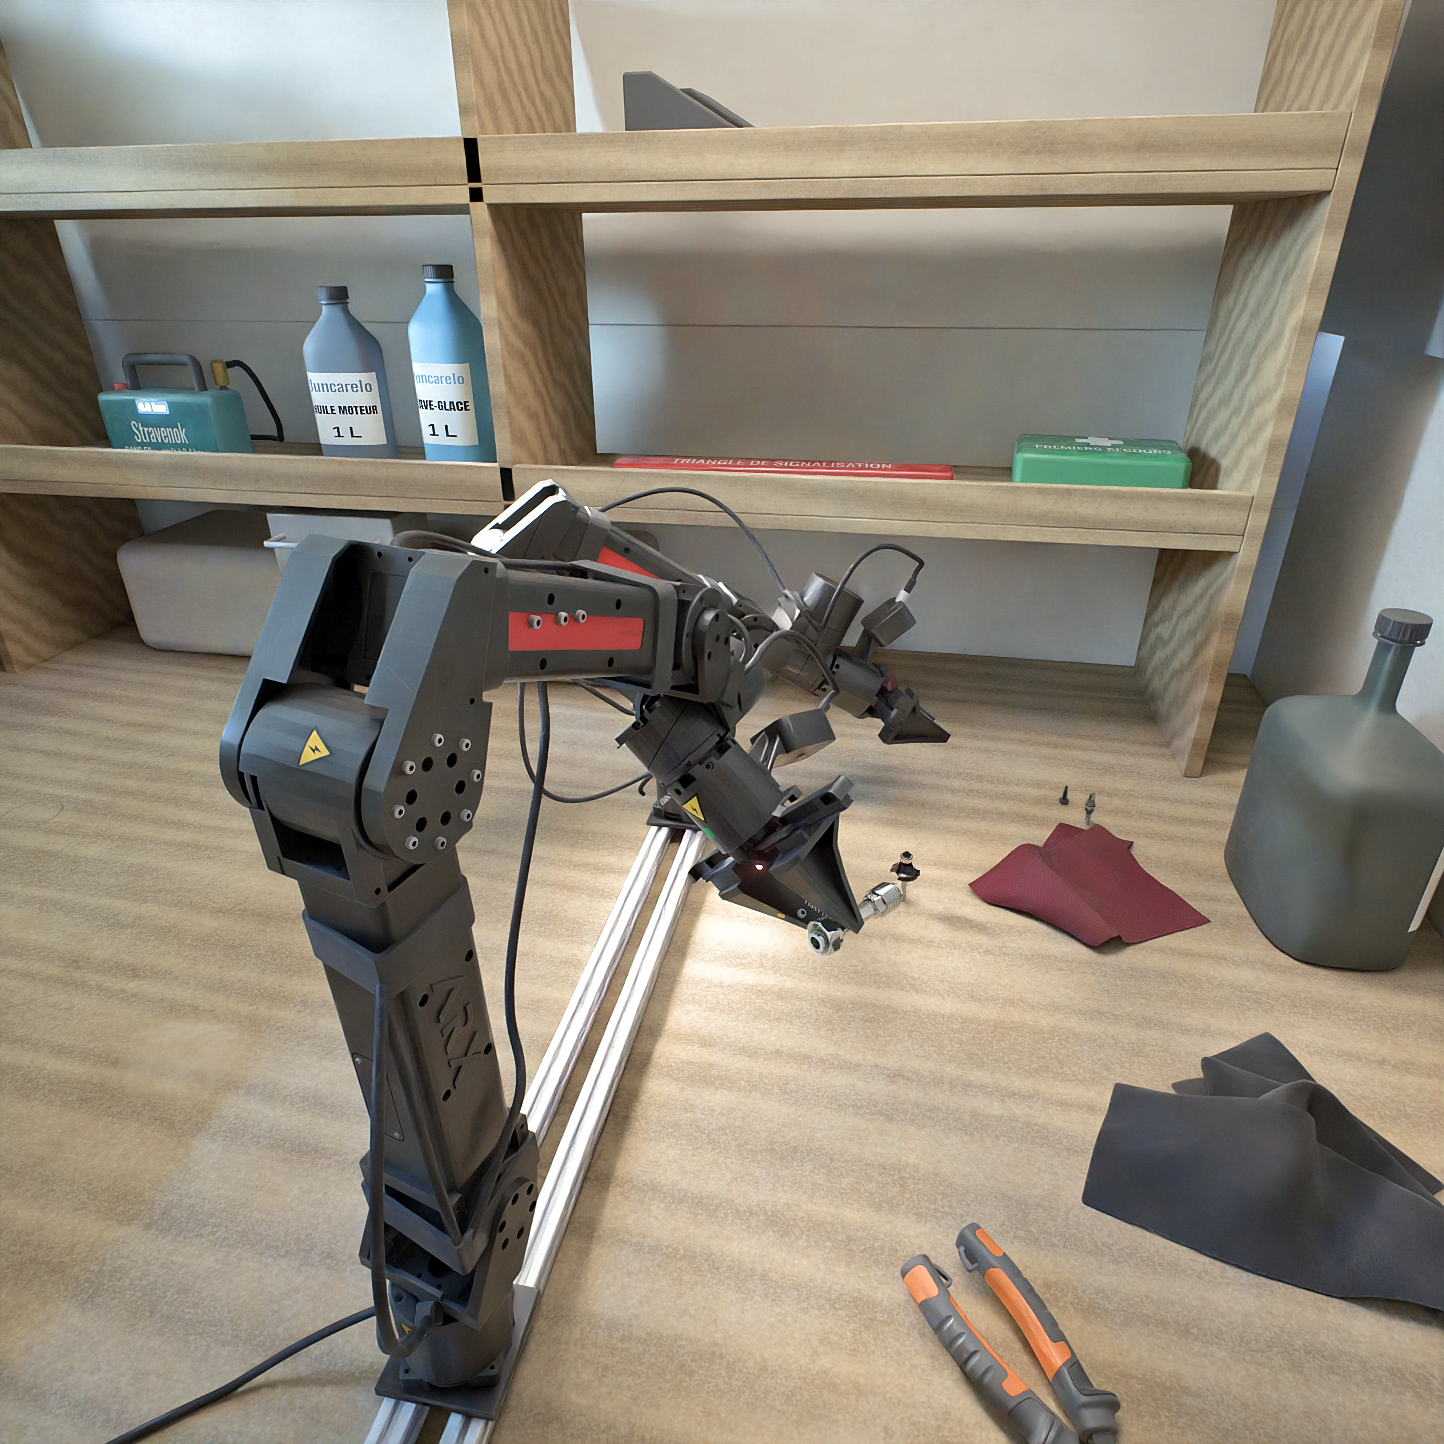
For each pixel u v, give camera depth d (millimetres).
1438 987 815
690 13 1164
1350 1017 784
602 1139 680
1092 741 1223
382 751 334
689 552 1553
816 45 1158
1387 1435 509
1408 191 999
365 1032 417
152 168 1054
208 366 1563
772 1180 650
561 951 862
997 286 1269
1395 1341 552
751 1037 767
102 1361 546
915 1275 560
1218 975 830
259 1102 711
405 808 342
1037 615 1485
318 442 1593
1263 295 1007
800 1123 692
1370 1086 719
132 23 1293
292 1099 714
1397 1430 511
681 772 596
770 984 822
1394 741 785
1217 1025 776
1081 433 1349
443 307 1203
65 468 1254
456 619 347
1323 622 1177
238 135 1348
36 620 1460
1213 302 1178
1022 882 904
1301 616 1242
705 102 1052
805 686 986
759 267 1313
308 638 389
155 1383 535
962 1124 690
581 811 1077
